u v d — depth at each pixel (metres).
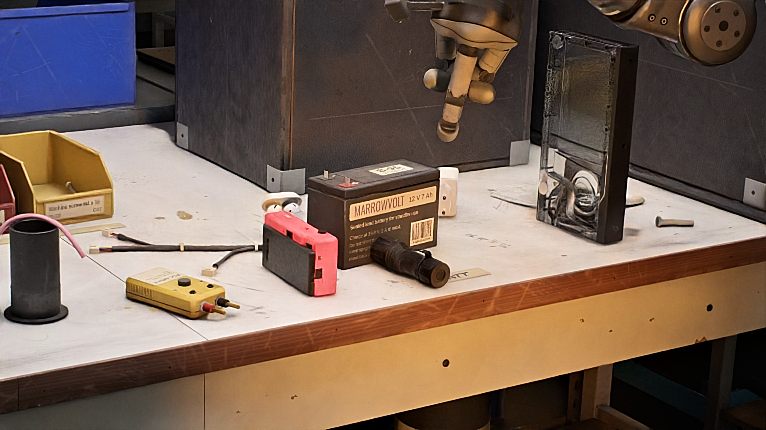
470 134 2.198
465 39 1.554
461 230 1.946
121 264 1.770
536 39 2.381
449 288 1.737
